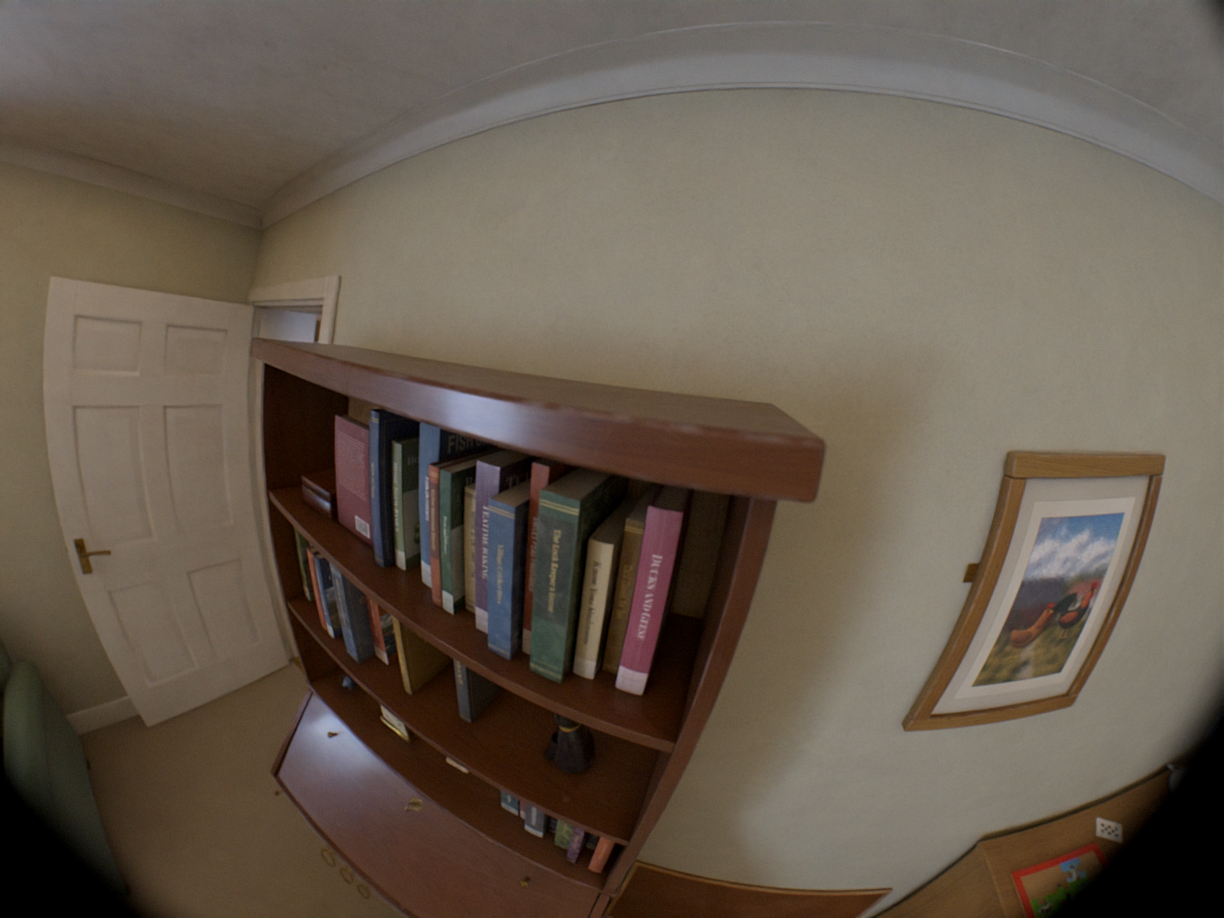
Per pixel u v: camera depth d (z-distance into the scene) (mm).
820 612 340
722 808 322
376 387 300
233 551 950
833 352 371
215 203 917
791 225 398
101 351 514
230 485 991
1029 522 221
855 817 213
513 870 209
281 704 805
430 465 359
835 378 368
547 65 493
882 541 322
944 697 221
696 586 385
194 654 625
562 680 263
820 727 301
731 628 186
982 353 287
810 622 343
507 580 289
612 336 483
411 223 672
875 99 346
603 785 272
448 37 422
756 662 362
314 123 607
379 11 343
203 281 943
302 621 453
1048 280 239
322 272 833
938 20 220
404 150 704
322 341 773
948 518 287
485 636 315
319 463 607
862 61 331
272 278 1035
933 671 245
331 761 347
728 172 432
